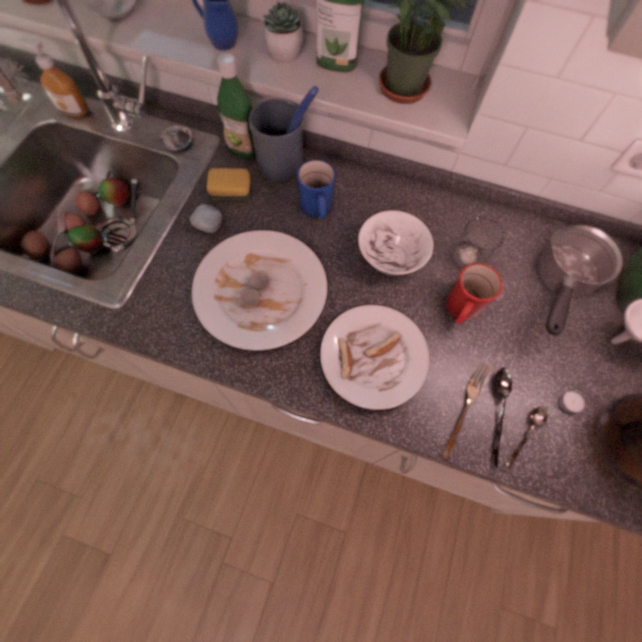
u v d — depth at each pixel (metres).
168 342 0.803
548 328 0.734
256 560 1.457
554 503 0.729
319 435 1.270
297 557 1.464
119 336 0.805
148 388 1.683
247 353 0.799
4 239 1.018
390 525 1.512
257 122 0.899
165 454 1.586
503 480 0.721
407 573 1.454
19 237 1.055
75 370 1.703
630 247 0.919
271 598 1.414
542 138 0.800
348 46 0.849
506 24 0.805
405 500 1.546
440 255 0.897
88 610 1.386
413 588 1.437
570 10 0.611
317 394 0.771
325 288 0.831
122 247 1.099
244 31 0.951
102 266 1.079
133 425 1.624
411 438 0.745
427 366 0.771
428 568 1.462
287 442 1.615
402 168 0.960
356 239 0.907
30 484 1.532
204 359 0.792
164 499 1.524
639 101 0.687
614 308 0.859
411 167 0.948
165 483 1.546
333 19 0.805
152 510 1.509
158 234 0.894
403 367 0.784
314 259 0.857
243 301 0.829
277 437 1.622
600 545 1.505
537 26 0.642
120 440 1.601
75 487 1.532
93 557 1.446
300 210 0.933
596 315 0.851
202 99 1.003
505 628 1.399
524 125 0.790
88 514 1.498
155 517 1.501
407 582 1.443
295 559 1.461
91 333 0.806
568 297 0.782
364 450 1.226
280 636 1.373
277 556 1.463
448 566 1.466
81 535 1.472
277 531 1.494
